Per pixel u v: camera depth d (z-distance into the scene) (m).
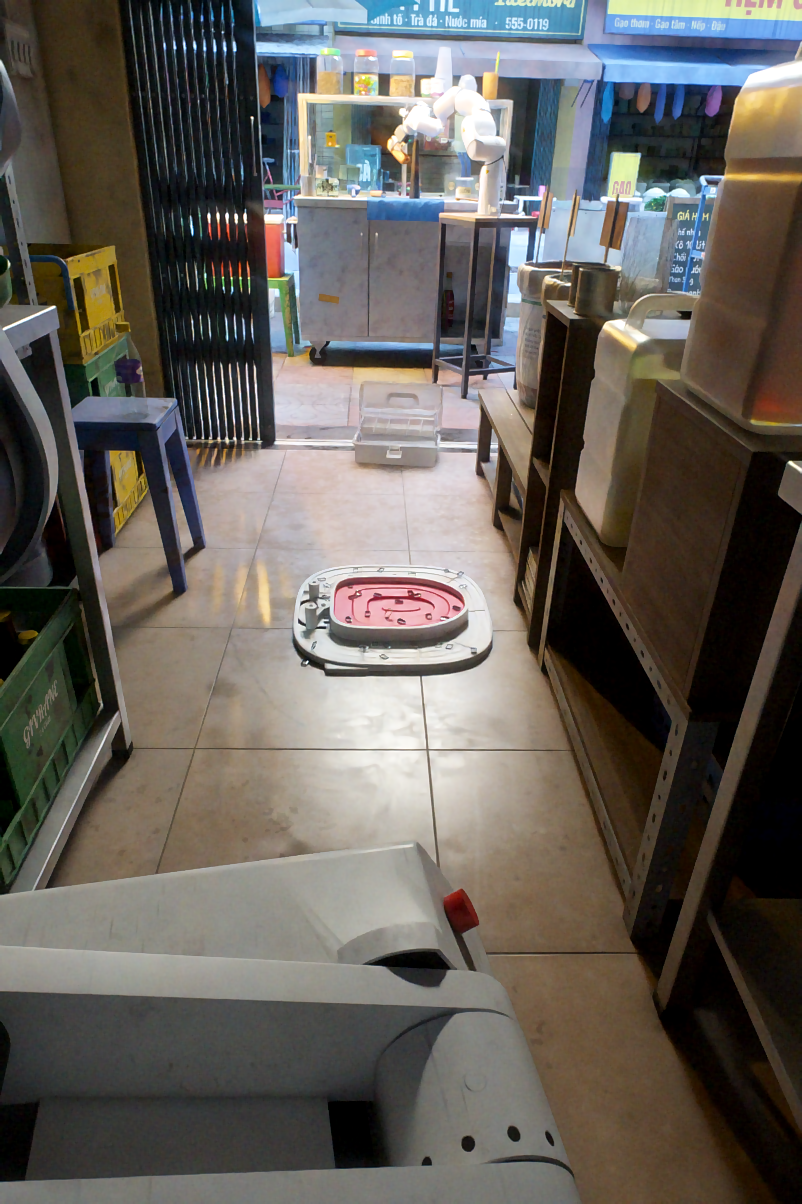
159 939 0.690
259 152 2.631
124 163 2.596
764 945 0.884
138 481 2.516
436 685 1.693
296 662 1.757
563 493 1.560
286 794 1.388
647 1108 0.937
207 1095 0.632
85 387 2.066
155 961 0.584
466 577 2.106
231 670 1.723
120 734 1.431
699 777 0.989
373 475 2.837
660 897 1.100
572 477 1.637
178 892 0.734
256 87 2.540
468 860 1.266
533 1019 1.031
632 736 1.429
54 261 1.763
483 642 1.824
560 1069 0.975
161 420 1.890
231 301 2.886
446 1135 0.563
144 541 2.296
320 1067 0.643
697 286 5.312
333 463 2.941
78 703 1.294
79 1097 0.600
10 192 1.532
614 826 1.235
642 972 1.096
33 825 1.119
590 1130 0.913
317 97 4.014
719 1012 1.047
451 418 3.514
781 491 0.709
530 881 1.232
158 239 2.756
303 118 4.074
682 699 0.957
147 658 1.756
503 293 4.203
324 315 4.219
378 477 2.820
